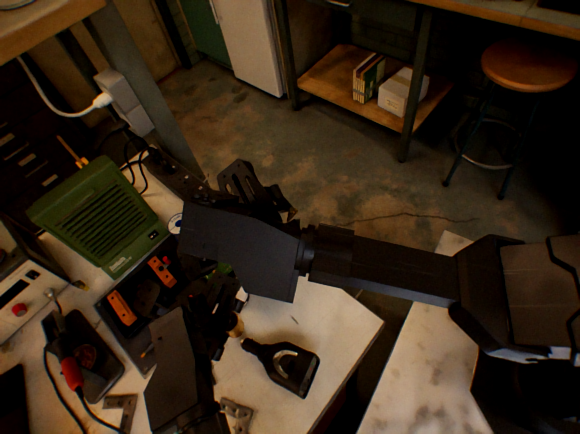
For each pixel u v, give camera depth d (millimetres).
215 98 2427
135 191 643
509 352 262
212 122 2283
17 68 1467
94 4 478
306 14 2024
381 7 1311
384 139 1963
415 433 561
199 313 406
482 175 1725
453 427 558
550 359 506
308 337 578
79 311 658
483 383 578
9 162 1613
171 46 2565
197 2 2204
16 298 622
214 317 483
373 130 2016
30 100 1558
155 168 809
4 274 592
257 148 2079
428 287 279
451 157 1818
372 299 1459
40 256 658
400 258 290
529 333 263
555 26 956
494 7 1038
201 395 338
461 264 289
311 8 2031
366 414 586
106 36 657
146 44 2439
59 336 569
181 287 649
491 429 549
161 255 696
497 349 263
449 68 1918
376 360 1325
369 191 1776
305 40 2129
